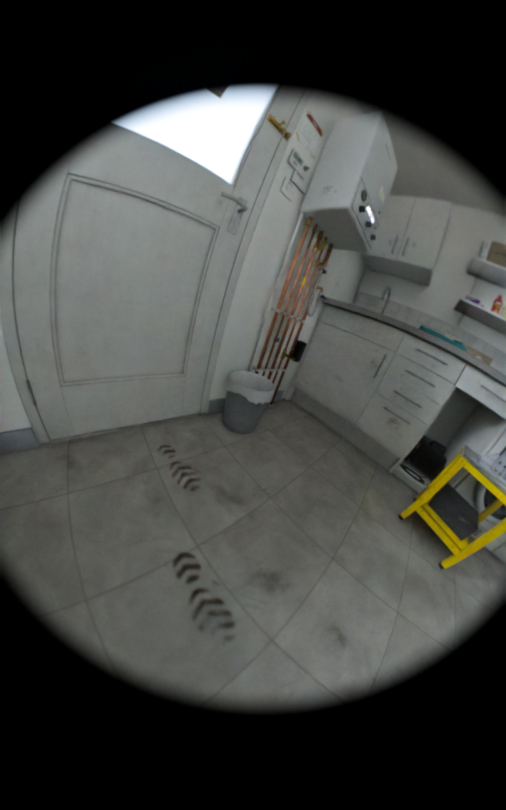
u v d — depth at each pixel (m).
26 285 0.213
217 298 0.678
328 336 1.198
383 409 0.999
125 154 0.173
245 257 0.640
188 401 0.876
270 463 0.823
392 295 1.236
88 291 0.360
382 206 0.572
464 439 0.849
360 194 0.440
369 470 0.990
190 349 0.730
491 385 0.536
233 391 0.815
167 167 0.262
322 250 0.808
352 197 0.442
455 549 0.399
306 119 0.280
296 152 0.389
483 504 0.527
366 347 1.025
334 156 0.400
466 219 0.585
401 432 0.927
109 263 0.358
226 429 0.944
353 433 1.219
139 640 0.153
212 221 0.466
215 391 0.971
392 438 0.970
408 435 0.897
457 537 0.435
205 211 0.428
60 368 0.393
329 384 1.248
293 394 1.562
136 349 0.576
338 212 0.520
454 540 0.424
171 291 0.549
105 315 0.436
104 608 0.177
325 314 1.183
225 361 0.905
